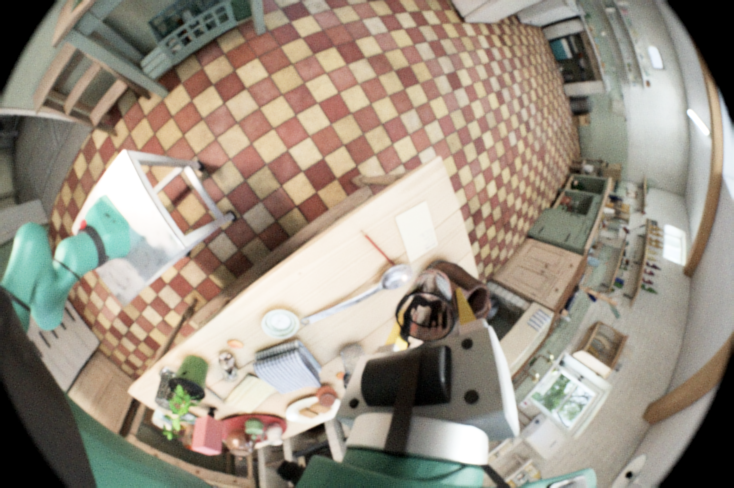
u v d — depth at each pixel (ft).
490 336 0.247
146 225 1.281
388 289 1.666
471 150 4.732
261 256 3.718
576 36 3.360
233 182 3.143
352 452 0.166
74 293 1.824
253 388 1.585
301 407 1.913
